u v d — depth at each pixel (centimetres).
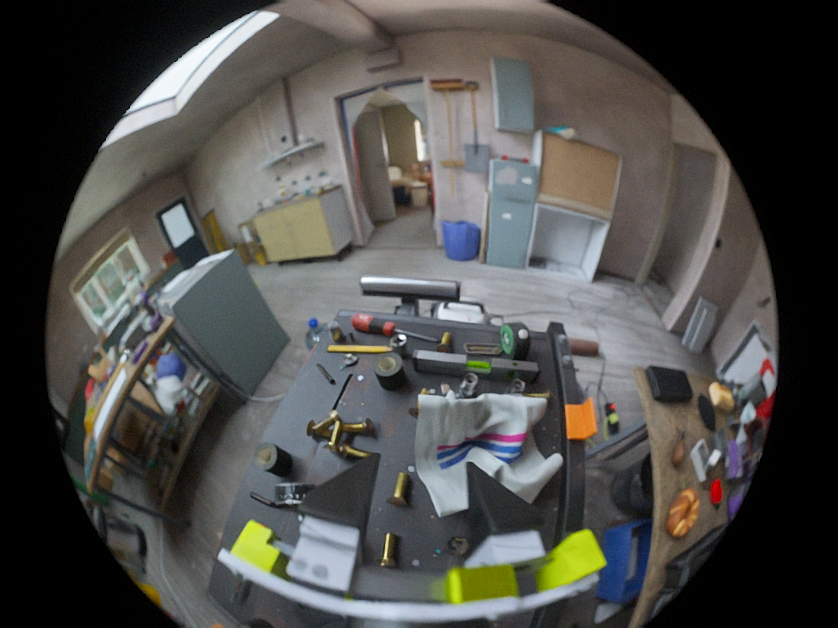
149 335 66.5
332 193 204.2
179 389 127.9
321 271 246.0
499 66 67.1
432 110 132.7
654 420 26.4
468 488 10.8
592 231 167.1
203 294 90.8
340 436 32.4
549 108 96.1
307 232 222.4
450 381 39.8
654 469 20.7
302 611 12.3
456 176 183.1
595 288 179.1
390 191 311.4
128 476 63.0
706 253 56.9
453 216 218.2
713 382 23.1
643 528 41.4
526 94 81.5
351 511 7.1
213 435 110.7
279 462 27.7
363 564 19.9
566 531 17.7
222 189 225.7
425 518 24.6
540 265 207.3
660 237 124.5
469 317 93.6
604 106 64.3
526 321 156.4
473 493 10.0
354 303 192.0
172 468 66.3
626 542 35.4
